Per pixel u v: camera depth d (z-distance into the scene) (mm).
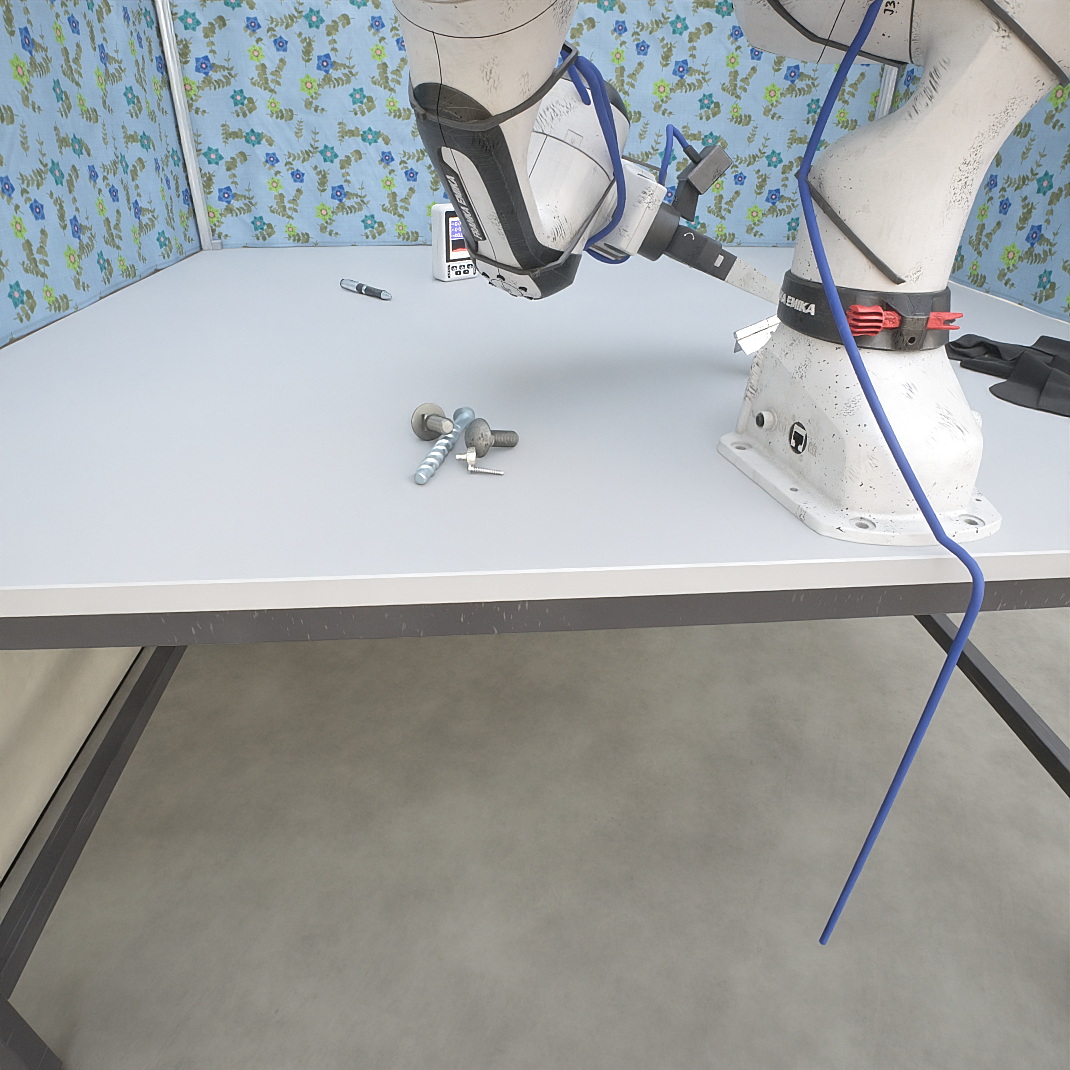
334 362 765
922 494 419
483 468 522
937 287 460
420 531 451
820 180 456
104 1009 879
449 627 444
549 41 363
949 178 416
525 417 627
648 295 1084
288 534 446
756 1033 871
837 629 1601
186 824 1131
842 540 447
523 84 376
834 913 589
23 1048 733
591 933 988
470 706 1380
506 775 1234
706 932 989
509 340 847
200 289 1107
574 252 564
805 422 487
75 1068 816
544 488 506
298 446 567
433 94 380
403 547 434
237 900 1020
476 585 416
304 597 411
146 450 558
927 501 420
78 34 987
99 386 695
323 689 1414
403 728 1327
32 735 1123
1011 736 1313
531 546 437
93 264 1037
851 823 1148
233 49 1295
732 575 427
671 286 1149
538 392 685
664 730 1330
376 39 1310
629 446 573
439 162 432
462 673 1462
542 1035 870
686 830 1138
